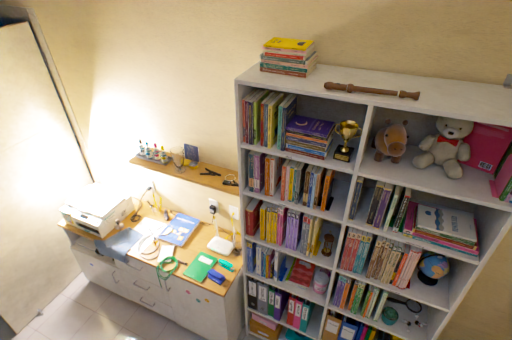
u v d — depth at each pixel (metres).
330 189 1.525
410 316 1.826
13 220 2.339
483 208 1.400
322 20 1.350
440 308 1.506
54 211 2.628
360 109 1.466
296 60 1.277
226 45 1.605
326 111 1.543
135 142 2.351
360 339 1.962
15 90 2.147
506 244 1.540
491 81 1.215
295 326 2.179
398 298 1.915
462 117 1.025
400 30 1.250
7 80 2.089
